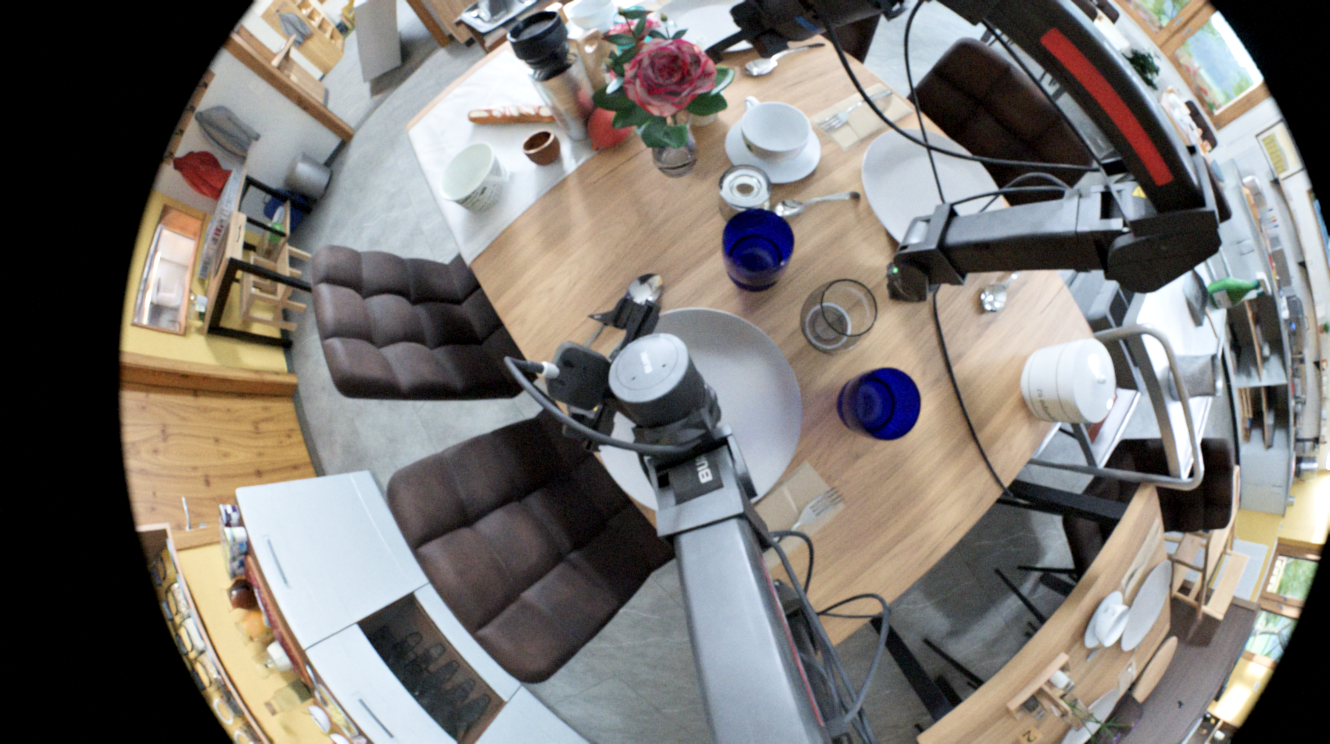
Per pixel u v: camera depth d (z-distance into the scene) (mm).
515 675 350
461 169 483
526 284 512
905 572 488
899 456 498
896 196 511
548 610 485
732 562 212
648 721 1174
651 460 309
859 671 1189
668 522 247
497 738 810
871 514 493
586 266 513
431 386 559
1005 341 507
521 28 296
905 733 1160
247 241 910
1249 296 721
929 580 1211
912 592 1209
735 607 186
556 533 633
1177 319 450
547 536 589
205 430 459
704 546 228
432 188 523
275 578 442
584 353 292
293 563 557
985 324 508
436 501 422
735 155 508
